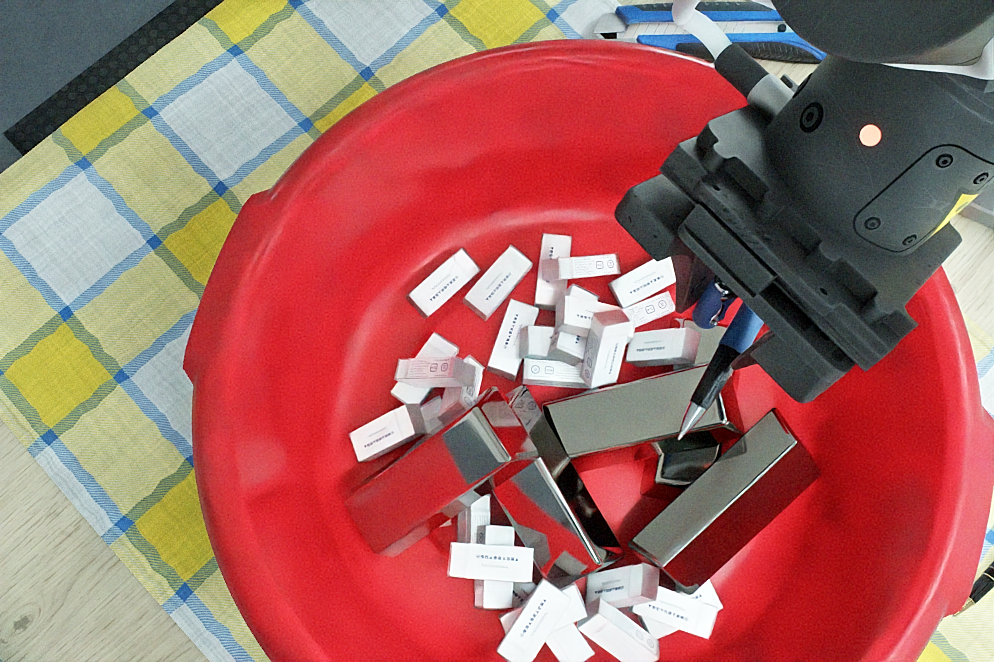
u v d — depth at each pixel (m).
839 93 0.235
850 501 0.510
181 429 0.562
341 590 0.491
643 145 0.535
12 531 0.546
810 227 0.242
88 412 0.563
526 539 0.519
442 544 0.549
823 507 0.537
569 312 0.535
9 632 0.533
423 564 0.548
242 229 0.448
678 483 0.534
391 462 0.528
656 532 0.516
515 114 0.508
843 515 0.512
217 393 0.427
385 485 0.514
